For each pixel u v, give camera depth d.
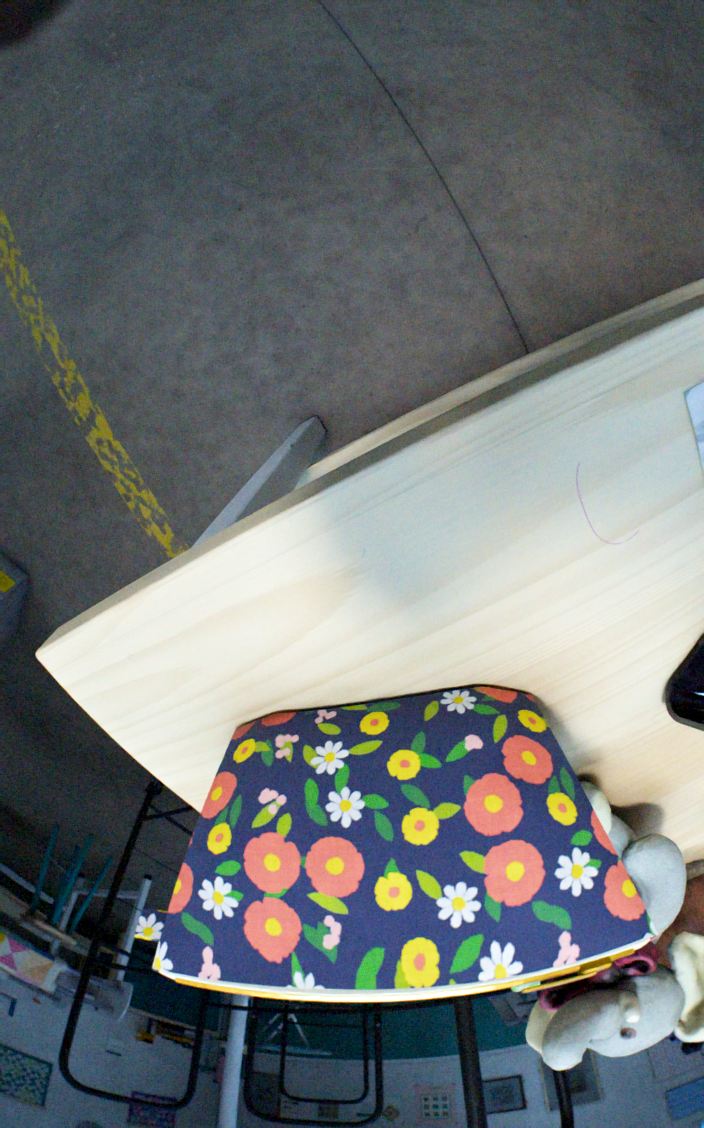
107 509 1.000
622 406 0.156
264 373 0.899
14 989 1.454
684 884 0.204
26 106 0.567
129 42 0.544
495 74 0.647
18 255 0.738
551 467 0.165
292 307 0.849
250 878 0.131
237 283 0.823
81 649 0.193
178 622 0.187
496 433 0.159
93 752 1.371
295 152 0.719
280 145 0.710
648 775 0.252
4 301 0.777
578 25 0.569
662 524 0.176
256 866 0.135
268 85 0.647
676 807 0.280
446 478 0.165
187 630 0.188
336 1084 2.076
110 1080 1.287
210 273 0.810
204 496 0.998
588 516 0.173
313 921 0.119
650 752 0.240
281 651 0.193
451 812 0.144
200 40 0.574
